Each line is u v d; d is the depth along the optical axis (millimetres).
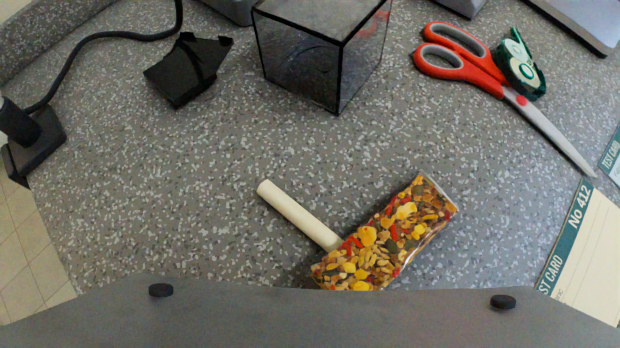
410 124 254
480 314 60
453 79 270
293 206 215
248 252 215
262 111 266
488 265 201
